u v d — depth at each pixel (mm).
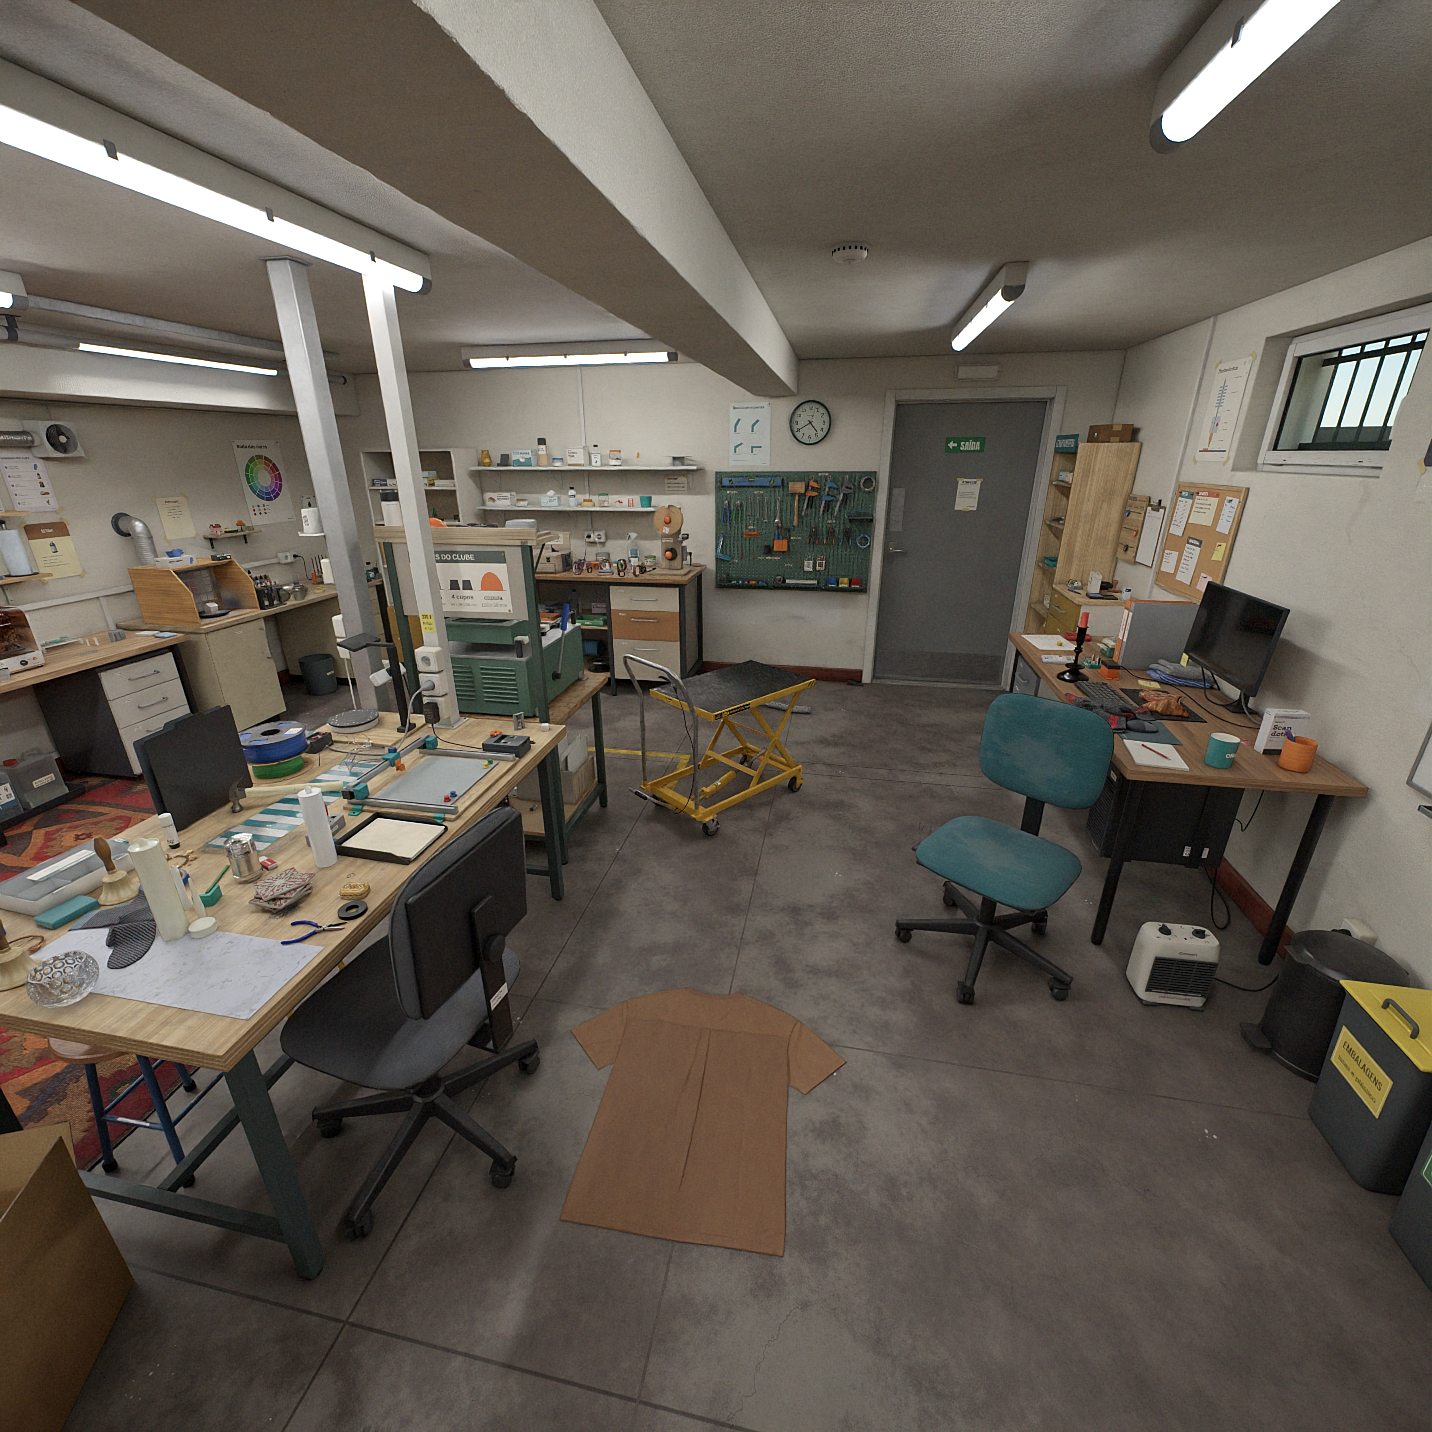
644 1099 1872
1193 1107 1842
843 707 4738
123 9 584
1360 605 2145
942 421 4580
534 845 3094
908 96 1177
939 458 4666
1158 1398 1278
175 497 4342
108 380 3474
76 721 3614
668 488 4999
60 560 3728
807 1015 2151
